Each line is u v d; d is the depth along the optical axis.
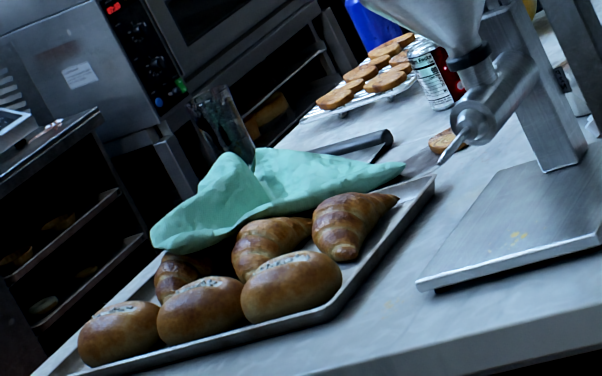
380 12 1.406
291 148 2.248
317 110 2.294
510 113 1.453
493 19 1.518
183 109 3.572
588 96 1.237
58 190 3.539
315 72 5.097
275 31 3.991
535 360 1.341
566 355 1.328
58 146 3.286
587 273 1.337
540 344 1.308
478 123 1.408
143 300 1.824
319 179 1.928
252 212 1.761
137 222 3.500
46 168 3.525
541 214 1.460
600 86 1.230
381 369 1.373
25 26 3.483
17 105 3.571
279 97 4.130
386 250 1.615
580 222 1.395
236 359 1.518
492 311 1.350
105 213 3.520
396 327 1.413
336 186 1.809
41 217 3.552
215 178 1.955
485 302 1.376
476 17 1.426
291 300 1.535
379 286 1.536
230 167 1.933
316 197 1.795
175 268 1.761
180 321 1.592
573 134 1.557
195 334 1.590
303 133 2.304
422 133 2.009
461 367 1.344
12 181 3.142
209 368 1.527
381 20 2.529
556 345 1.303
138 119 3.477
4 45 3.518
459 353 1.339
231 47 3.844
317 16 4.223
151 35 3.523
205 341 1.551
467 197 1.679
